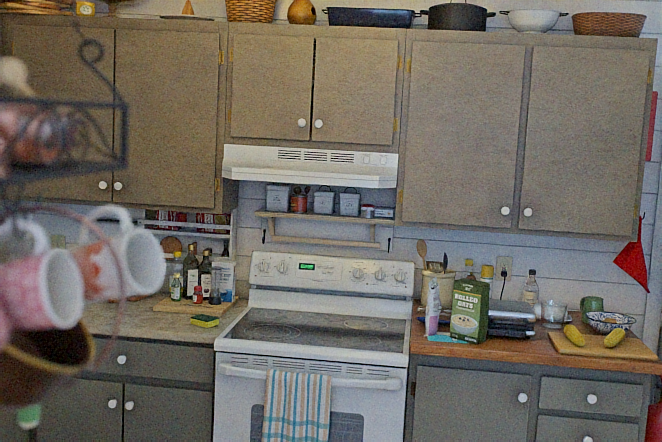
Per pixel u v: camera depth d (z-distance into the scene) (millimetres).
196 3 3642
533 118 3212
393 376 2997
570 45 3177
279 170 3253
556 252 3582
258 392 3076
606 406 2942
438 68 3233
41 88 3452
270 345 3039
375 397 3021
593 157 3202
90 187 3482
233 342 3056
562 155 3216
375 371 3004
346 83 3287
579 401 2952
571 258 3578
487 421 3005
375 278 3536
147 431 3243
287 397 2994
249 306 3620
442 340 2995
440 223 3313
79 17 3411
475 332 2958
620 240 3249
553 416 2972
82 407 3265
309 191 3687
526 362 2887
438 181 3291
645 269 3288
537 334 3158
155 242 993
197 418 3208
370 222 3522
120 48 3387
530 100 3204
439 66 3232
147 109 3406
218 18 3638
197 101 3374
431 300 3016
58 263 875
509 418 2993
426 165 3289
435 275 3490
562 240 3573
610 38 3155
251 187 3719
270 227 3664
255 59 3321
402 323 3454
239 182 3723
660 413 3017
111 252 910
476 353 2905
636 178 3192
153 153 3427
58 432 3293
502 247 3610
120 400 3240
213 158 3397
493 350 2900
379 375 3004
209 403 3194
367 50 3259
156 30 3377
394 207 3650
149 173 3440
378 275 3512
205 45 3340
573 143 3205
